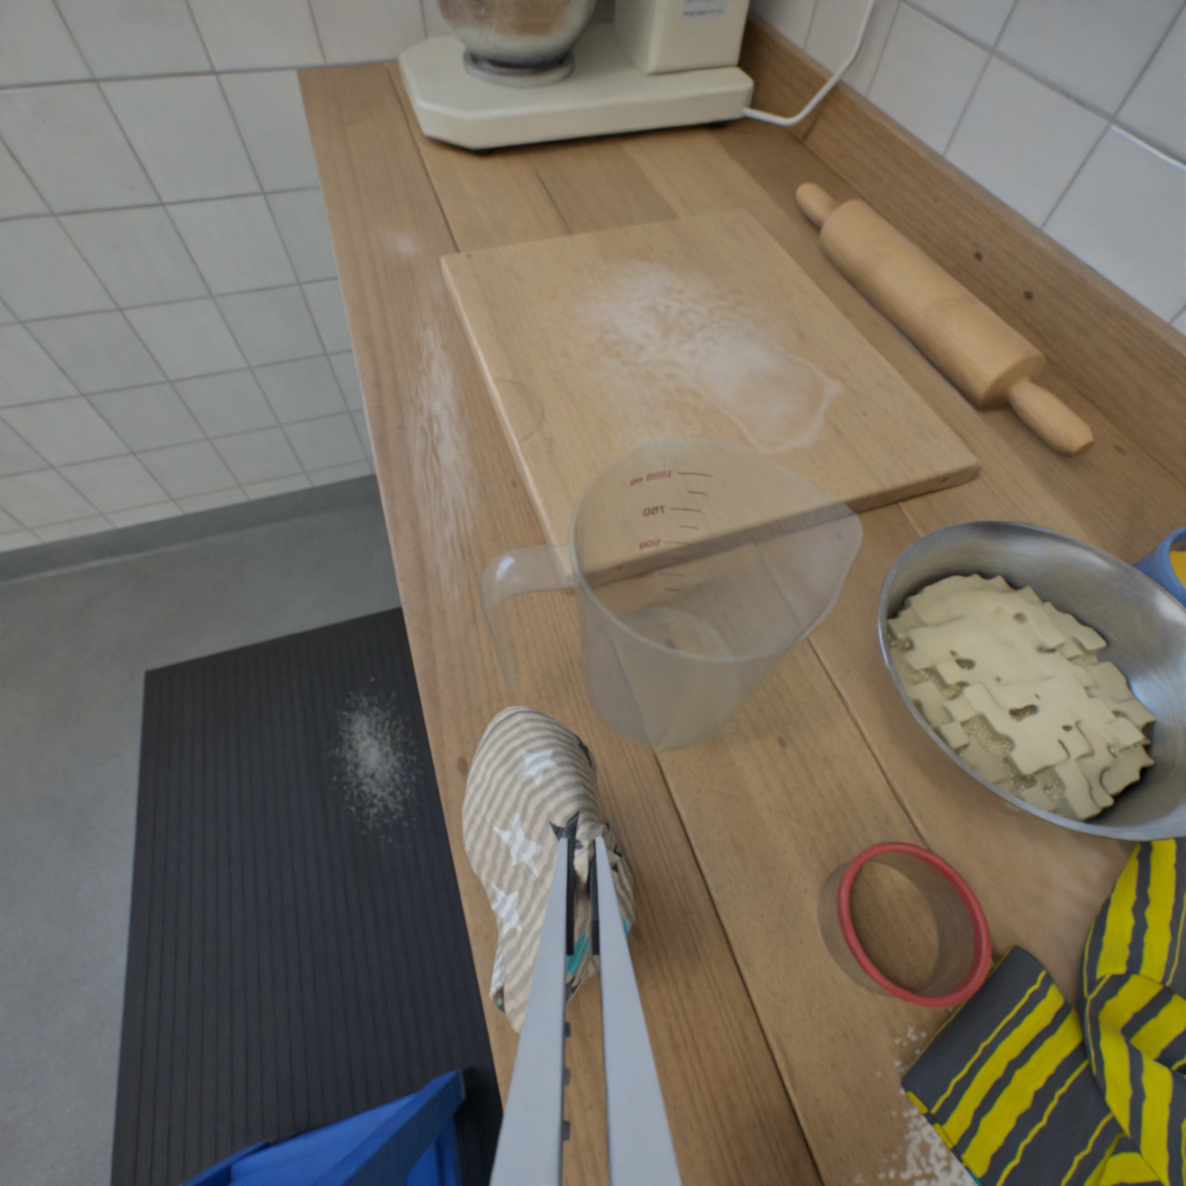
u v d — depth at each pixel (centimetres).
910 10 62.8
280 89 88.3
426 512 45.0
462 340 55.8
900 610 37.7
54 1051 98.8
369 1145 55.3
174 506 142.1
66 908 109.4
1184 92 44.2
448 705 37.1
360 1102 96.0
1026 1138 26.6
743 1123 27.1
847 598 42.0
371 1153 51.4
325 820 118.0
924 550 35.1
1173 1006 29.0
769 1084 27.8
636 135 79.3
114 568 147.9
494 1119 95.3
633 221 67.8
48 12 76.1
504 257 58.9
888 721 37.3
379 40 87.4
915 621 36.7
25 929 107.6
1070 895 32.4
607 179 72.8
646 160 75.7
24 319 102.0
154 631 139.2
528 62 72.2
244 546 152.5
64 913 109.0
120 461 128.4
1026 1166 26.2
